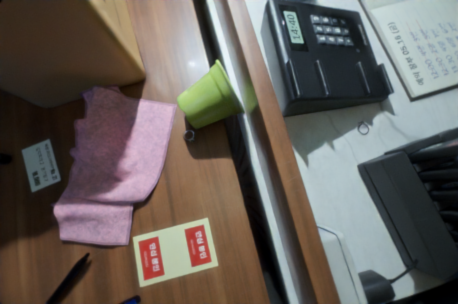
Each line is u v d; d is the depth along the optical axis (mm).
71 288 307
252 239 322
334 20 350
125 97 363
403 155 284
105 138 317
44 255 316
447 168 251
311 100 301
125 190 316
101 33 257
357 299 224
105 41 270
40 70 283
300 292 269
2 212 328
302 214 219
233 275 311
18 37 230
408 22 389
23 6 202
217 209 331
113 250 318
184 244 319
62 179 339
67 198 315
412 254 289
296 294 301
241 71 300
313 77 309
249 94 284
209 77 292
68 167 343
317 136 356
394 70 380
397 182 277
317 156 348
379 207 321
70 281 299
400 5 400
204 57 386
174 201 333
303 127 359
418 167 281
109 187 323
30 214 328
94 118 322
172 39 393
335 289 205
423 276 312
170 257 315
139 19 402
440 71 371
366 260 316
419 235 266
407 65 372
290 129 358
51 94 333
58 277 310
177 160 346
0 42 227
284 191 225
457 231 260
